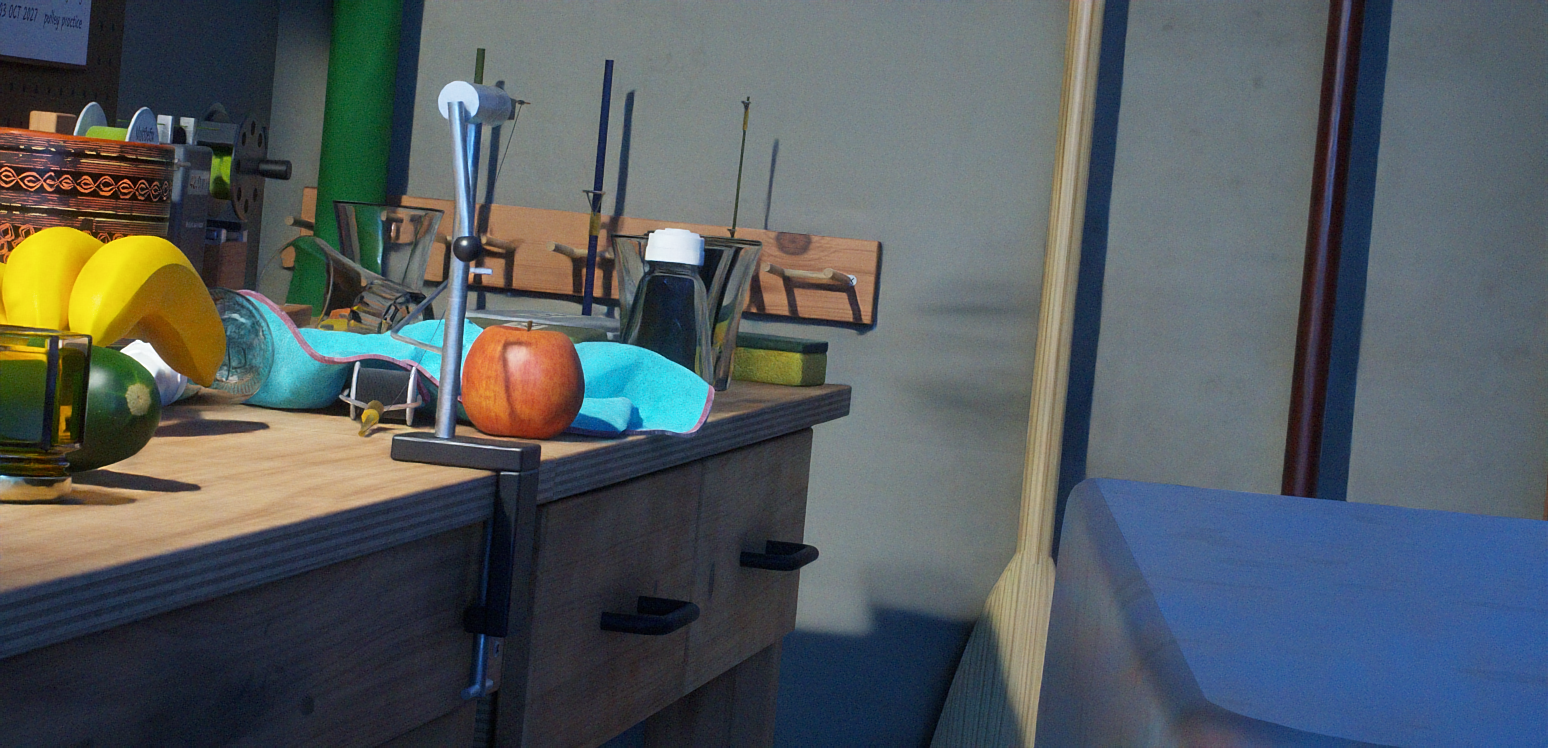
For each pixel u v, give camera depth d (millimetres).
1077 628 953
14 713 1276
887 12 3427
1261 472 3386
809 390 2834
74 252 1865
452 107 1831
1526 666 706
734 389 2755
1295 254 3376
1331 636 726
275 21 3505
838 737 3452
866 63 3431
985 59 3415
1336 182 3288
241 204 2820
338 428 2035
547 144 3479
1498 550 967
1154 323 3397
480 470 1852
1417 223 3359
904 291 3432
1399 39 3357
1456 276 3355
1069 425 3412
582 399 2091
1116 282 3402
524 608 1885
